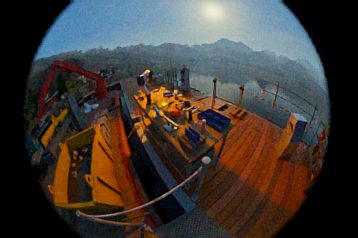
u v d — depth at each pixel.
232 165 1.214
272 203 0.408
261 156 1.171
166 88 5.043
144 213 0.683
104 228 0.323
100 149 1.024
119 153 1.594
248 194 0.740
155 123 0.900
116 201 0.632
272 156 1.070
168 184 1.107
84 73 3.714
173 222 0.633
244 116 2.263
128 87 6.828
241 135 1.713
